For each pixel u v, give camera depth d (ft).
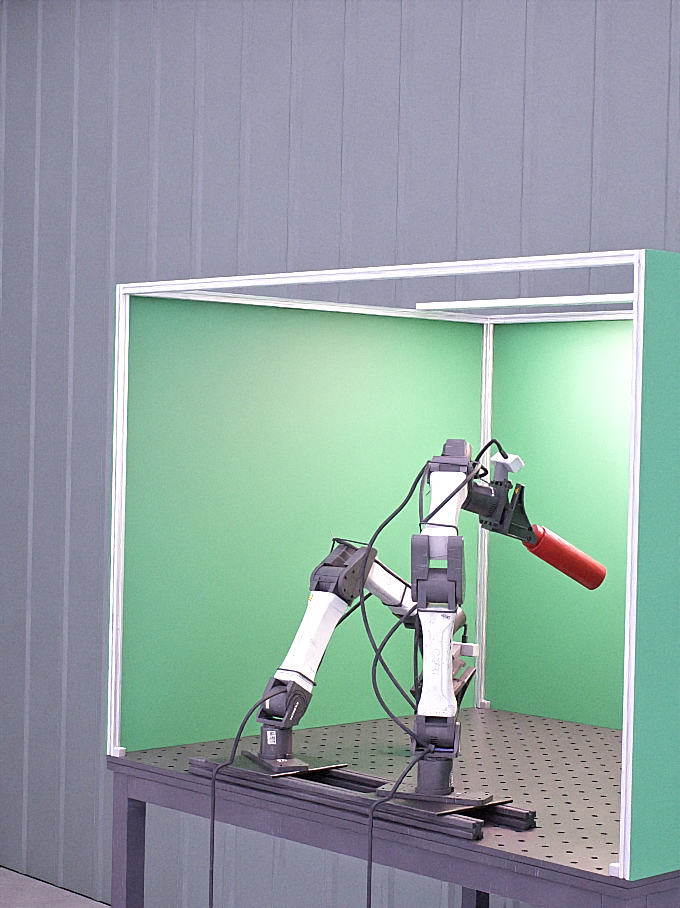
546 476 14.597
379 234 16.695
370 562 12.102
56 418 20.576
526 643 14.740
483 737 13.587
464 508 11.387
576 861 9.731
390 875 16.518
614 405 14.112
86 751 20.107
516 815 10.519
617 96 14.658
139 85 19.442
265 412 13.433
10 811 21.241
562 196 15.079
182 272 18.872
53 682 20.594
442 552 10.659
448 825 10.319
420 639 12.664
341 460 13.968
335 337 13.890
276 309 13.478
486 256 15.708
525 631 14.748
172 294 12.738
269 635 13.520
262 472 13.429
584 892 9.586
